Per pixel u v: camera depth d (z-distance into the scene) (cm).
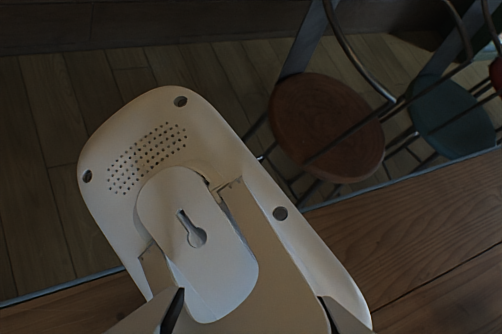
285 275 13.3
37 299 39.6
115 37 188.8
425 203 64.3
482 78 300.5
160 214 16.5
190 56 209.1
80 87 177.7
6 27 160.4
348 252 54.7
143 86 189.6
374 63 261.3
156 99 18.9
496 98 293.6
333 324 12.3
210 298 15.6
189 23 200.5
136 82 189.4
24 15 159.2
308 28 100.8
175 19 194.4
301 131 103.7
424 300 55.1
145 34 194.9
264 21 222.1
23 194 147.4
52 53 181.4
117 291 42.5
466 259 61.5
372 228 58.1
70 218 149.1
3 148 153.0
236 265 15.7
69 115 169.3
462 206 66.9
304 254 16.4
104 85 182.5
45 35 171.6
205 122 18.3
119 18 180.2
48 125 163.9
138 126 18.5
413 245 59.2
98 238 149.1
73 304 40.5
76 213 150.7
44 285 135.3
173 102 18.7
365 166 105.1
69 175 156.9
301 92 110.7
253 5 207.7
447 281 58.1
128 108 19.2
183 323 14.0
